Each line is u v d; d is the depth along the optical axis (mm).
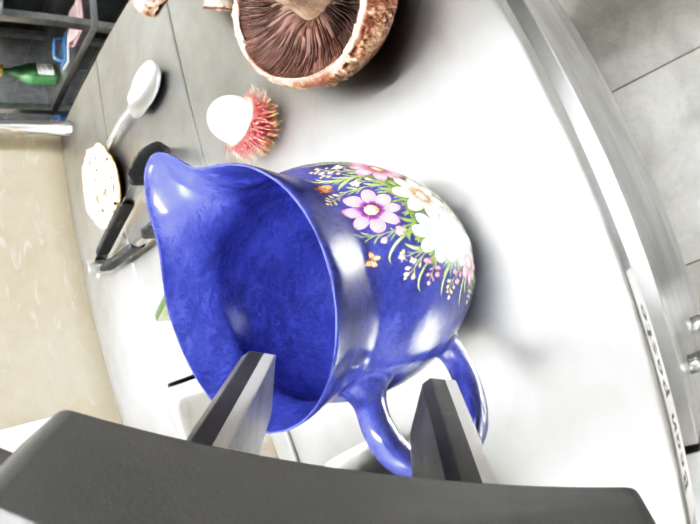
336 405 308
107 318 555
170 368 454
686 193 829
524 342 221
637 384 186
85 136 558
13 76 1348
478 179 228
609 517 56
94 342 586
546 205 207
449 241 182
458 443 93
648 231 370
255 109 299
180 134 398
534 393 219
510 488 62
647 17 819
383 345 160
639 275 310
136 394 523
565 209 201
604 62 903
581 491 62
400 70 249
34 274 553
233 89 344
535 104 204
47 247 577
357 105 270
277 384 201
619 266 189
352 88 271
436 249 172
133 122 459
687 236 838
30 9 1448
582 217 196
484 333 235
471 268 200
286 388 201
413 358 173
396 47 248
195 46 374
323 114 288
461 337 243
